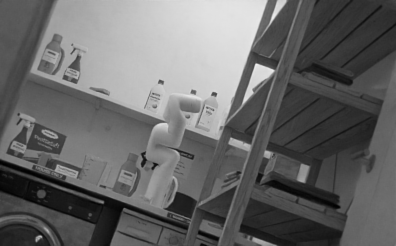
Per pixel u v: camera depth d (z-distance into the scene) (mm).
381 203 2156
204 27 5223
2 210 4317
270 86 2798
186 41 5197
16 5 1331
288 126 3245
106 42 5139
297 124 3168
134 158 4659
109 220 4973
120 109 4942
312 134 3239
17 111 5014
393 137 2249
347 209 2980
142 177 5034
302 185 2662
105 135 5049
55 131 4784
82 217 4351
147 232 4376
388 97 2414
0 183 4307
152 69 5145
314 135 3244
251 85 5198
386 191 2152
